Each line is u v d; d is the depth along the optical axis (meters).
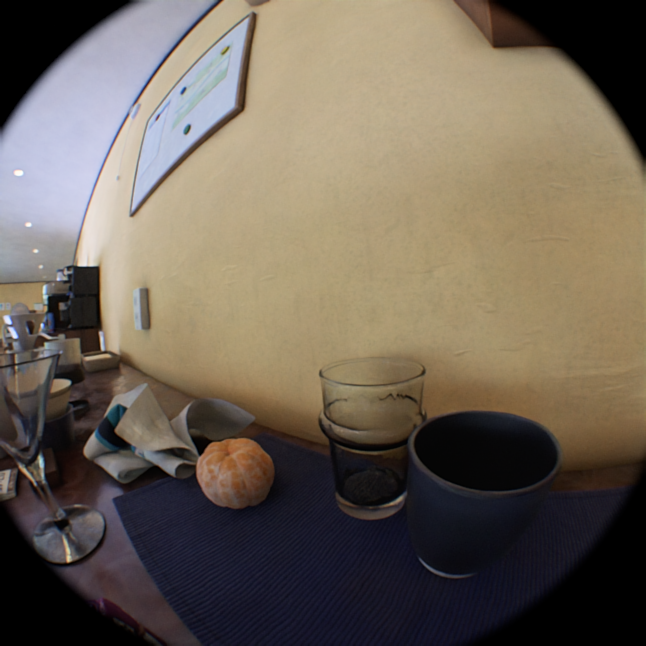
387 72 0.204
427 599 0.069
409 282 0.228
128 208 0.748
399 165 0.219
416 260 0.222
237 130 0.356
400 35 0.179
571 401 0.140
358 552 0.117
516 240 0.167
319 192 0.275
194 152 0.441
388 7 0.171
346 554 0.117
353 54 0.221
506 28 0.086
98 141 1.143
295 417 0.322
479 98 0.156
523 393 0.170
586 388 0.131
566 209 0.133
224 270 0.383
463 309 0.201
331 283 0.276
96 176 1.561
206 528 0.137
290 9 0.267
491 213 0.177
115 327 0.908
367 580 0.093
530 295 0.164
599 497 0.074
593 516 0.063
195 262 0.436
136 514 0.133
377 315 0.249
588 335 0.131
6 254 2.100
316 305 0.290
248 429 0.324
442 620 0.052
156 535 0.117
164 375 0.572
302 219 0.292
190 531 0.131
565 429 0.141
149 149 0.604
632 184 0.078
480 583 0.067
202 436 0.298
